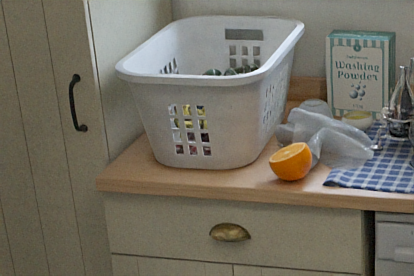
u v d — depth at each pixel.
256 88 2.149
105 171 2.249
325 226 2.161
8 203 2.424
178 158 2.238
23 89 2.267
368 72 2.475
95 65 2.215
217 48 2.597
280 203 2.138
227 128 2.168
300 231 2.181
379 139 2.307
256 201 2.149
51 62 2.220
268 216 2.182
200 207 2.211
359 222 2.137
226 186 2.152
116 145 2.355
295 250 2.206
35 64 2.230
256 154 2.280
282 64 2.361
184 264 2.292
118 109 2.352
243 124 2.177
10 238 2.472
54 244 2.449
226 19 2.569
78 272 2.472
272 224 2.189
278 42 2.554
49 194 2.384
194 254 2.272
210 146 2.200
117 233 2.294
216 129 2.170
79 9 2.144
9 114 2.306
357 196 2.089
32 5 2.165
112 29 2.286
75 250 2.443
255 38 2.641
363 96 2.509
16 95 2.279
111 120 2.316
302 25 2.467
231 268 2.267
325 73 2.642
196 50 2.585
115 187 2.215
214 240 2.243
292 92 2.666
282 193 2.126
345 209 2.130
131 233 2.285
